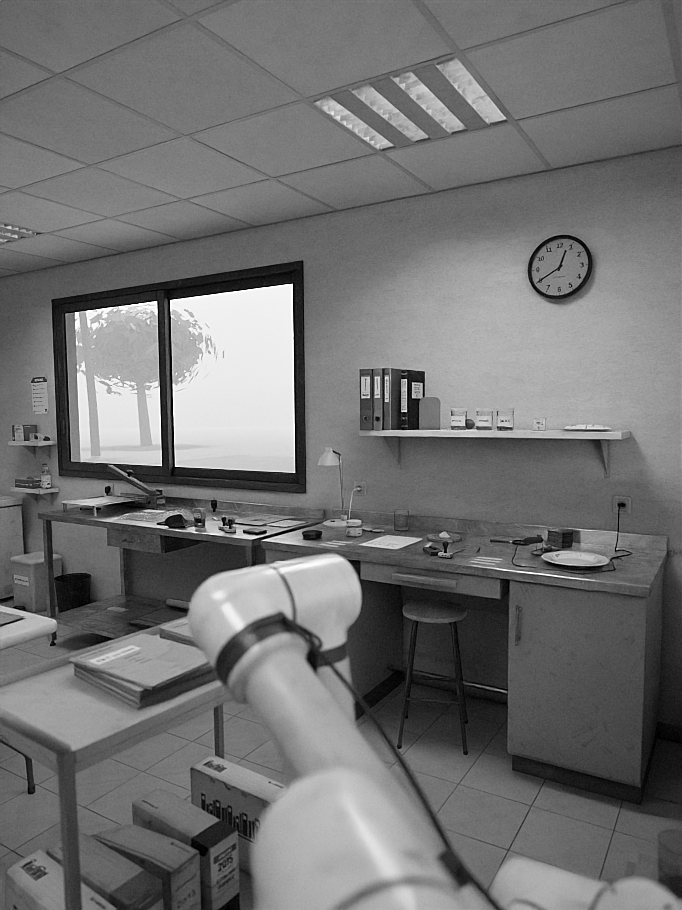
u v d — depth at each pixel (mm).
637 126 2654
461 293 3421
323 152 2907
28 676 1725
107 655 1735
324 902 414
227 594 974
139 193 3425
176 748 3030
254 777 2021
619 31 1978
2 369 5585
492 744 3039
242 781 1999
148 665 1666
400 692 3612
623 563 2762
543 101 2434
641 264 2969
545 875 774
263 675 897
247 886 1905
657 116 2562
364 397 3438
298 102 2422
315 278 3881
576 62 2157
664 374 2953
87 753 1320
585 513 3177
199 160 2982
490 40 2024
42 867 1622
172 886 1606
